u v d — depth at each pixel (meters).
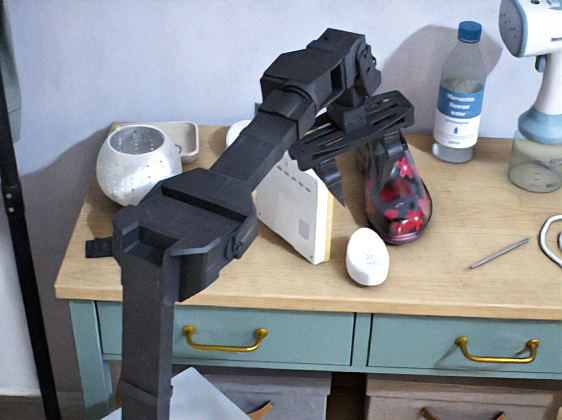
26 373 1.934
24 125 1.586
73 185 1.654
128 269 0.797
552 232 1.334
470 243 1.310
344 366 1.304
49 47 1.499
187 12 1.456
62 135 1.595
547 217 1.363
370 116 1.123
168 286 0.788
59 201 1.675
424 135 1.536
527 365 1.288
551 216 1.365
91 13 1.462
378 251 1.250
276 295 1.215
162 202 0.845
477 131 1.452
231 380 1.410
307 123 0.944
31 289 1.414
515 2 1.268
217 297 1.219
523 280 1.248
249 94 1.535
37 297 1.431
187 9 1.453
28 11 1.464
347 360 1.294
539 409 1.422
